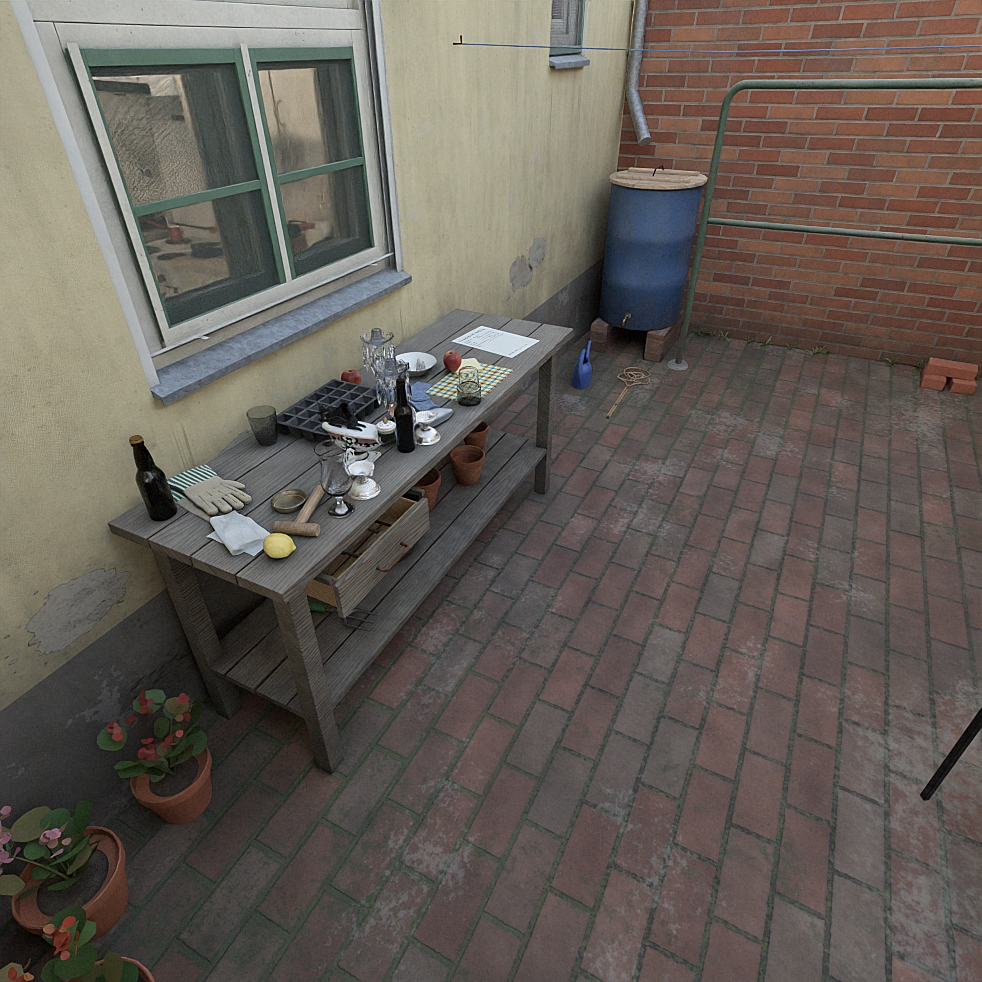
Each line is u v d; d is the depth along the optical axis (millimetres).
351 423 1797
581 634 2406
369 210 2339
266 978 1545
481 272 3145
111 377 1590
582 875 1720
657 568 2704
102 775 1890
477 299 3181
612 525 2945
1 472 1426
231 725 2100
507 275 3413
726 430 3654
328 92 2035
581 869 1732
